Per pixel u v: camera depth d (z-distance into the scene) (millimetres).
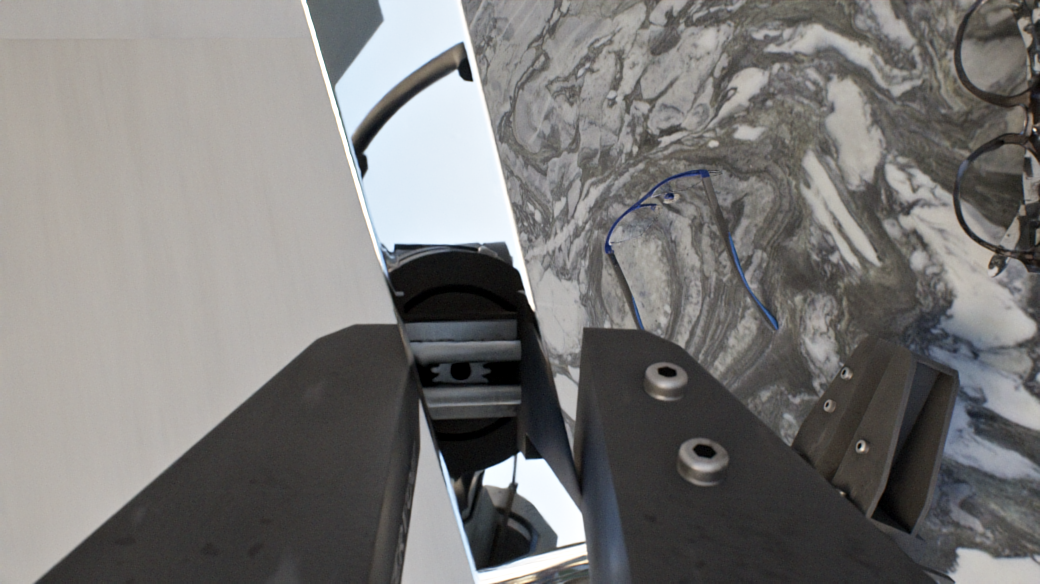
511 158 860
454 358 116
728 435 105
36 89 1435
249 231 1520
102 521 1307
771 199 516
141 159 1476
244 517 87
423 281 113
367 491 91
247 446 98
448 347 116
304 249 1553
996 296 388
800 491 95
